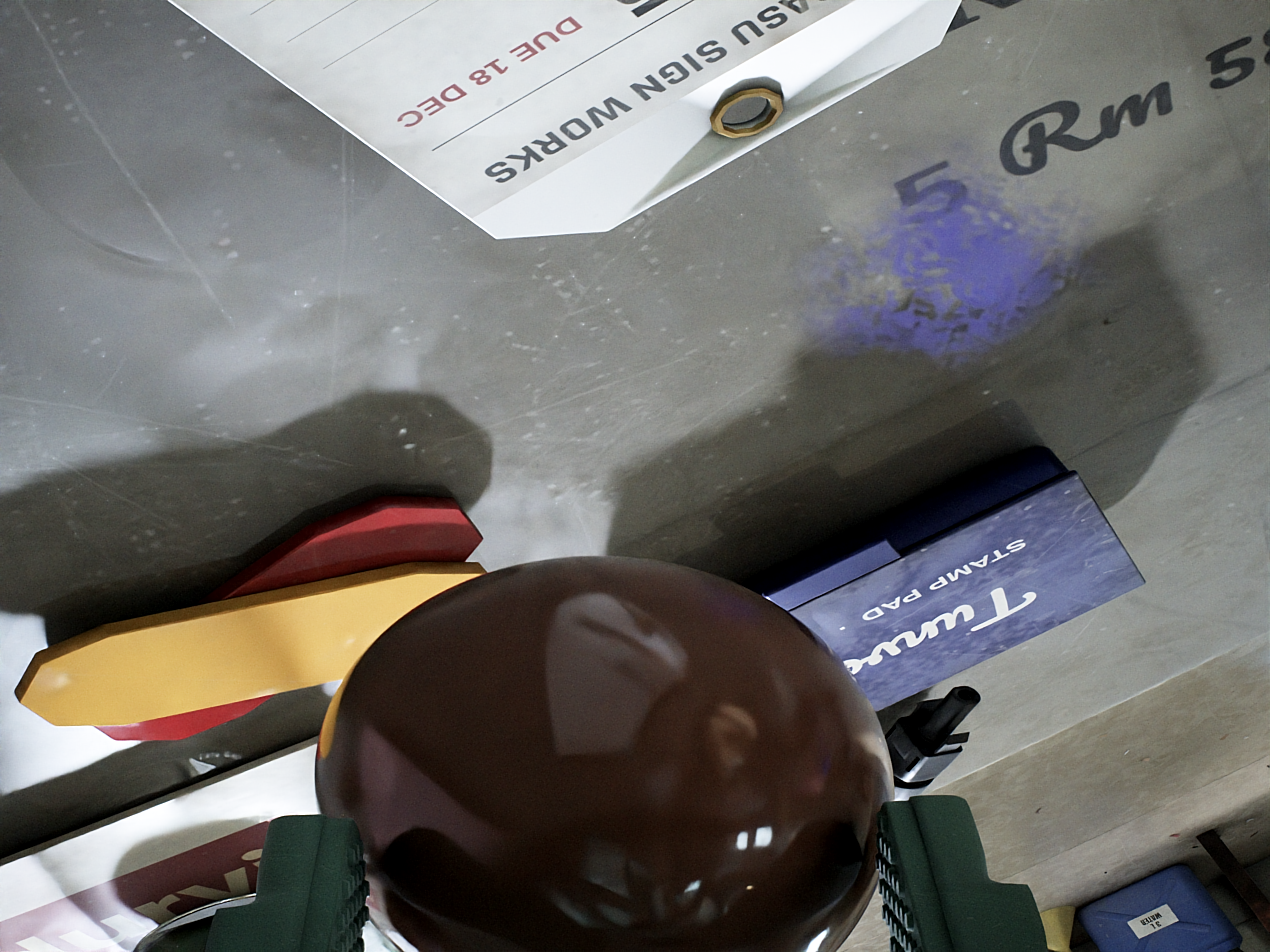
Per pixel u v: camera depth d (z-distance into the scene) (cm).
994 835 308.4
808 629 33.6
